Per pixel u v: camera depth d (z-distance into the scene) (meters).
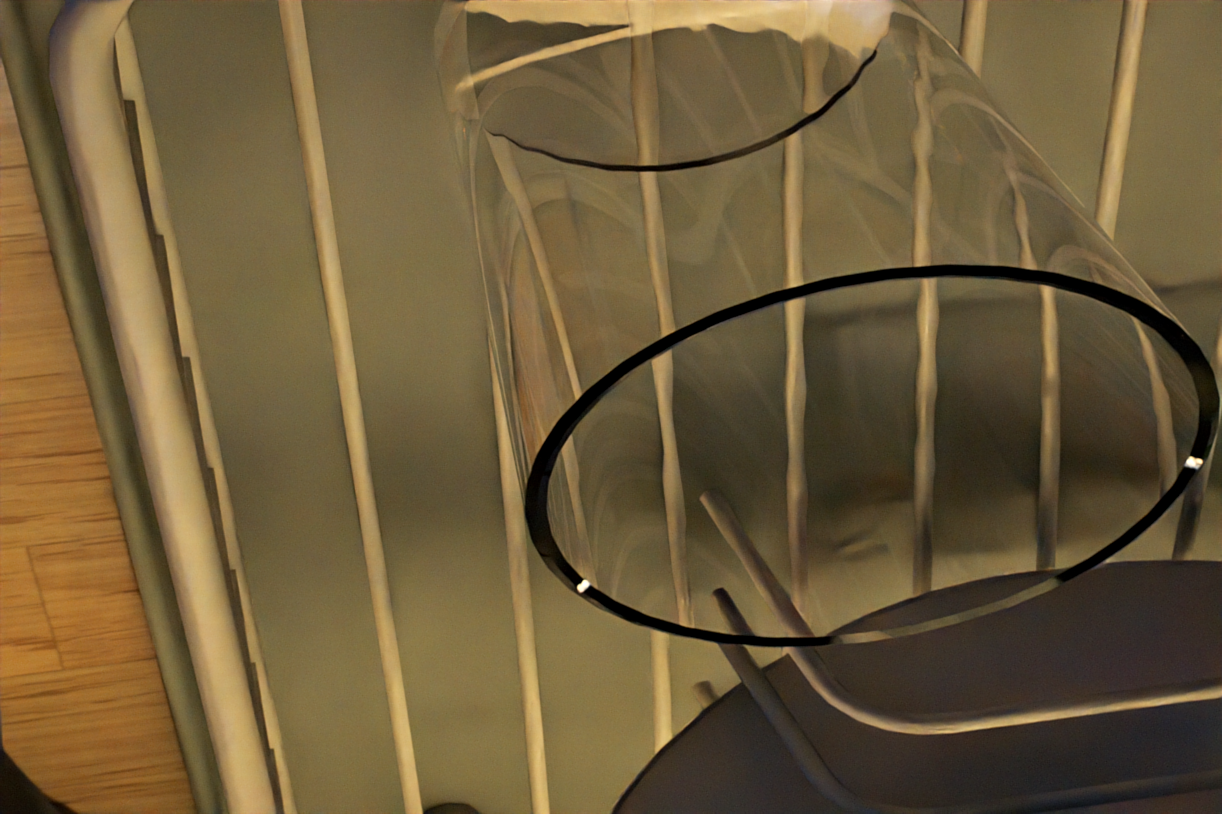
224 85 0.385
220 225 0.405
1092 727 0.452
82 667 0.484
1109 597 0.468
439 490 0.458
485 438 0.450
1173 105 0.418
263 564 0.465
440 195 0.408
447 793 0.524
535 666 0.471
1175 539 0.476
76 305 0.406
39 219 0.404
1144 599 0.468
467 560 0.472
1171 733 0.453
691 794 0.438
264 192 0.402
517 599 0.456
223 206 0.402
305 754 0.507
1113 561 0.502
